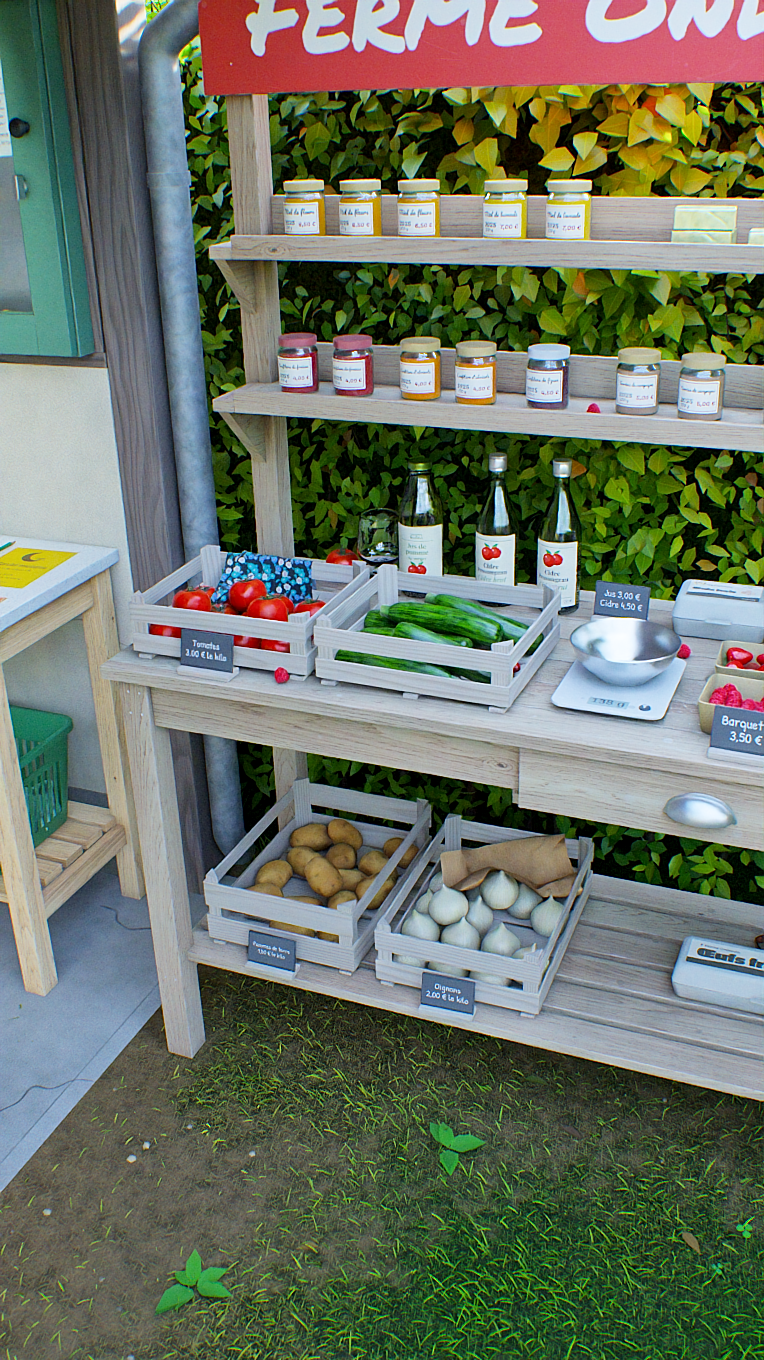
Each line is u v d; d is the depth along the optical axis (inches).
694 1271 77.39
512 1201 82.94
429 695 77.02
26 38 83.81
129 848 112.41
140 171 89.17
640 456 96.49
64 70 86.90
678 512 102.46
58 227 89.23
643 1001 86.53
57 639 108.93
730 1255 78.36
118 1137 89.05
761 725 67.76
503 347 96.48
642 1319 74.43
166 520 99.44
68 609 99.17
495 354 86.99
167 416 97.30
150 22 84.26
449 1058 95.55
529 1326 74.29
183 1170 86.14
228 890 91.13
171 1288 76.63
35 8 83.30
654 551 100.29
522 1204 82.69
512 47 75.88
